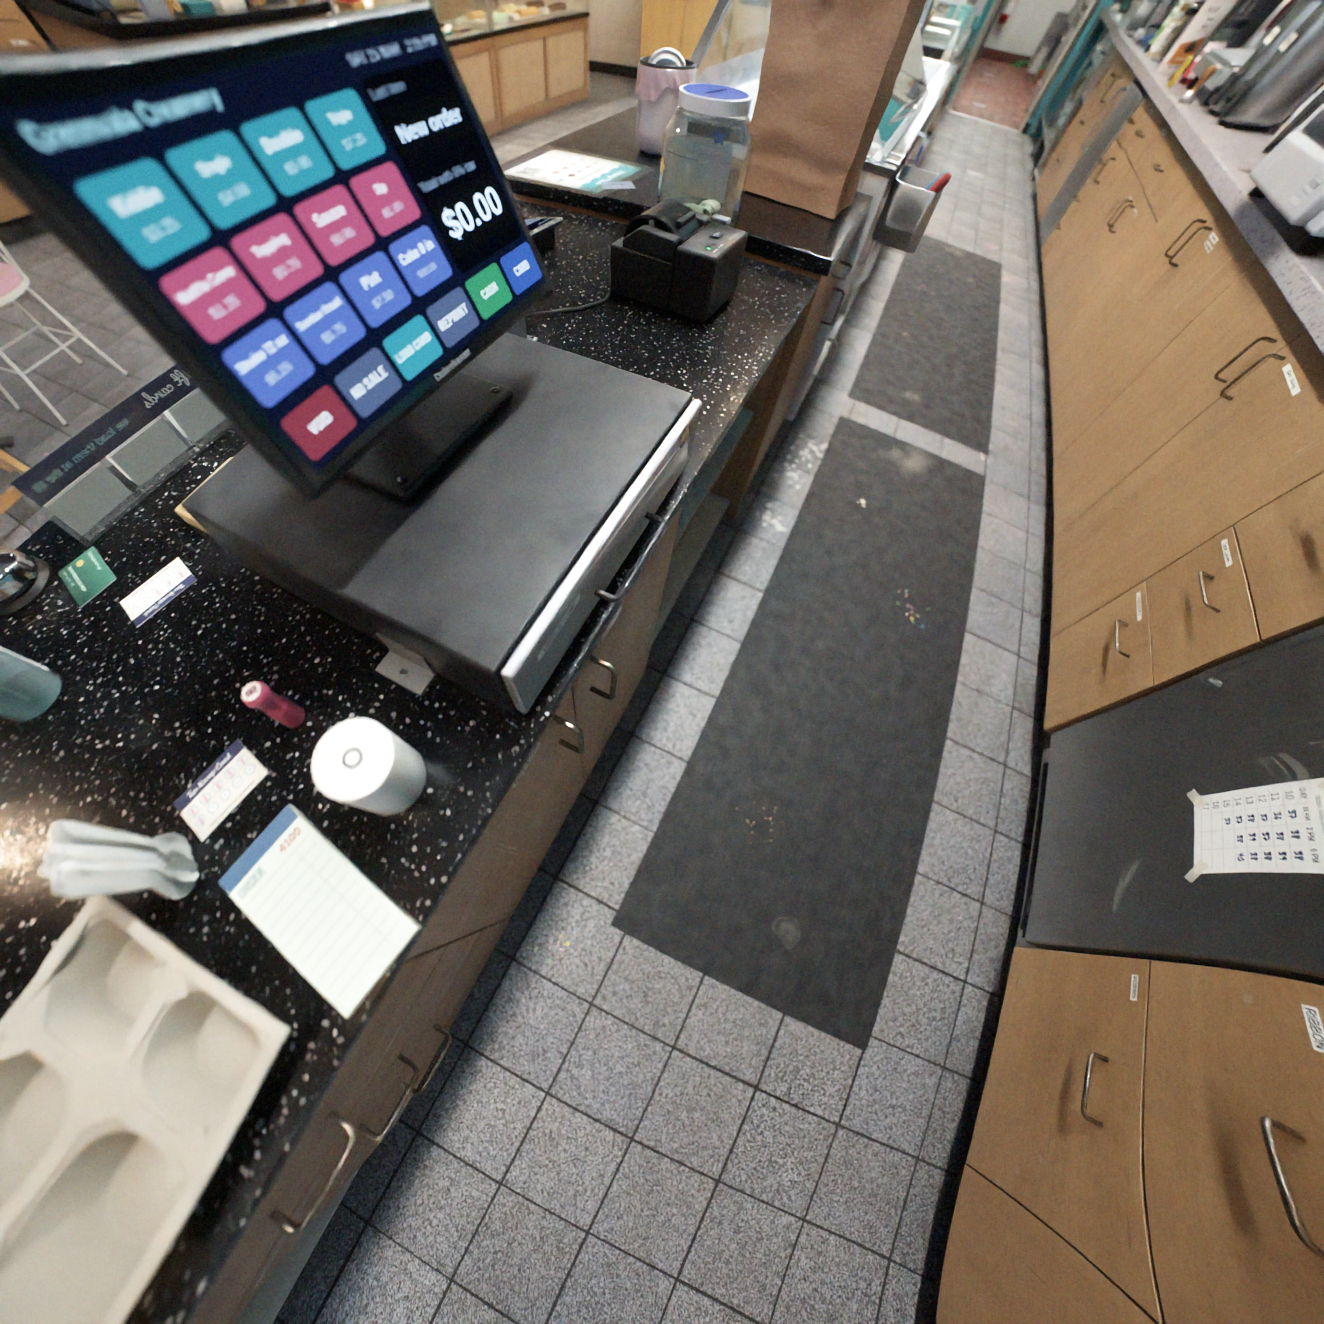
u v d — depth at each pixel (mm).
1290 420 817
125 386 1840
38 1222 250
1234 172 1263
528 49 3251
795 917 1087
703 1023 984
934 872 1144
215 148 229
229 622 494
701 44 972
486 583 409
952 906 1108
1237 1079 518
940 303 2454
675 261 716
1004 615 1509
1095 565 1274
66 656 463
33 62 181
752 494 1675
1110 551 1230
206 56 218
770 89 836
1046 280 2511
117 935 340
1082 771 1031
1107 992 723
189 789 413
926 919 1094
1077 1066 703
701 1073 939
